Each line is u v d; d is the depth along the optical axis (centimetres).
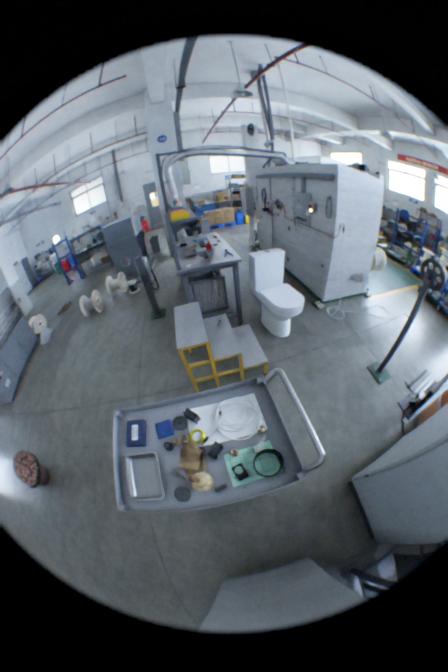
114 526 73.0
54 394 166.6
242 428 67.4
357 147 418.3
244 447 62.9
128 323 253.0
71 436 129.8
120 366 195.9
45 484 78.2
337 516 74.9
